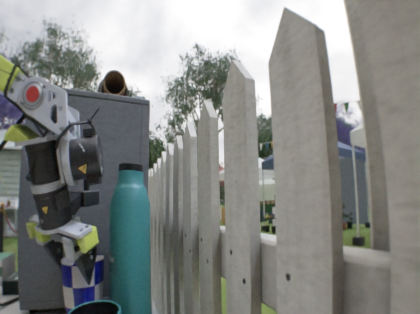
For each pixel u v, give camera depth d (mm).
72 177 289
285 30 204
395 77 111
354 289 148
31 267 352
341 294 155
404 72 105
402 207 107
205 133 403
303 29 182
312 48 173
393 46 110
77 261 295
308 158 177
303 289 176
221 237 368
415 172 101
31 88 253
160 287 860
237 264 282
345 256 160
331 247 153
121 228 348
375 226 167
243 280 265
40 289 356
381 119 120
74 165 285
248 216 261
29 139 258
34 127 378
